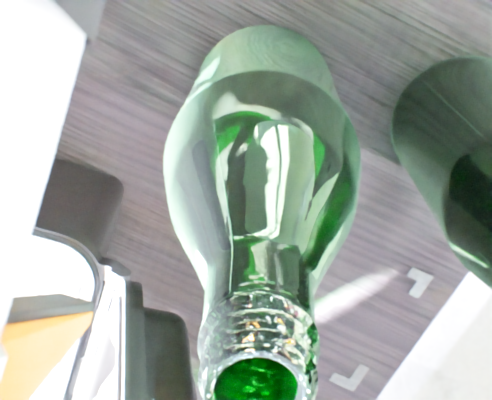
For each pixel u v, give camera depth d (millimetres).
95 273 351
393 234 479
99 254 355
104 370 350
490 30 427
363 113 448
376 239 481
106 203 422
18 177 72
